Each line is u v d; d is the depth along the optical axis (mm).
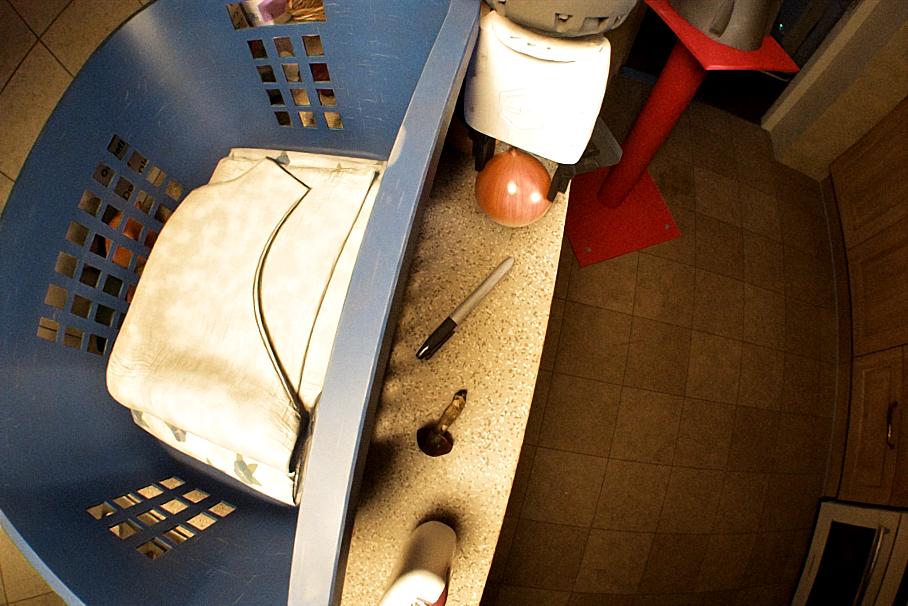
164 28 263
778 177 1505
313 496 127
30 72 191
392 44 297
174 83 319
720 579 1030
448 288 399
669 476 1162
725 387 1243
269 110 391
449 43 187
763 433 1187
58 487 177
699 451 1182
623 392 1248
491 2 181
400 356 381
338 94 363
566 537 1116
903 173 851
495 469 351
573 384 1258
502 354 381
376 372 144
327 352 341
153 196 351
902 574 447
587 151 310
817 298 1334
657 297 1338
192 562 194
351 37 297
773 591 982
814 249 1401
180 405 274
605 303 1333
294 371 333
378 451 355
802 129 1295
